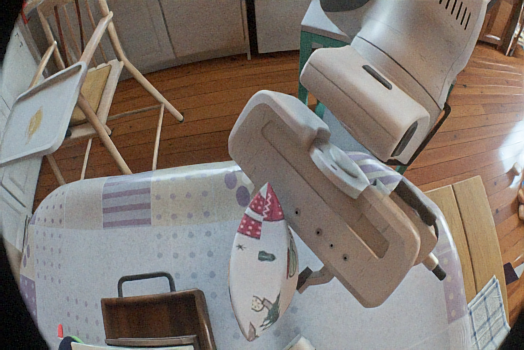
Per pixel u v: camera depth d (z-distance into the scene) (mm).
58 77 552
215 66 1610
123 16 1192
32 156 422
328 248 210
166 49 1447
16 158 410
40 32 1102
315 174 217
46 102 514
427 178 1200
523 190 1041
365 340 276
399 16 151
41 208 353
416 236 173
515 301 773
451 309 269
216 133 1364
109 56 1368
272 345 281
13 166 935
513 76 1644
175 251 342
